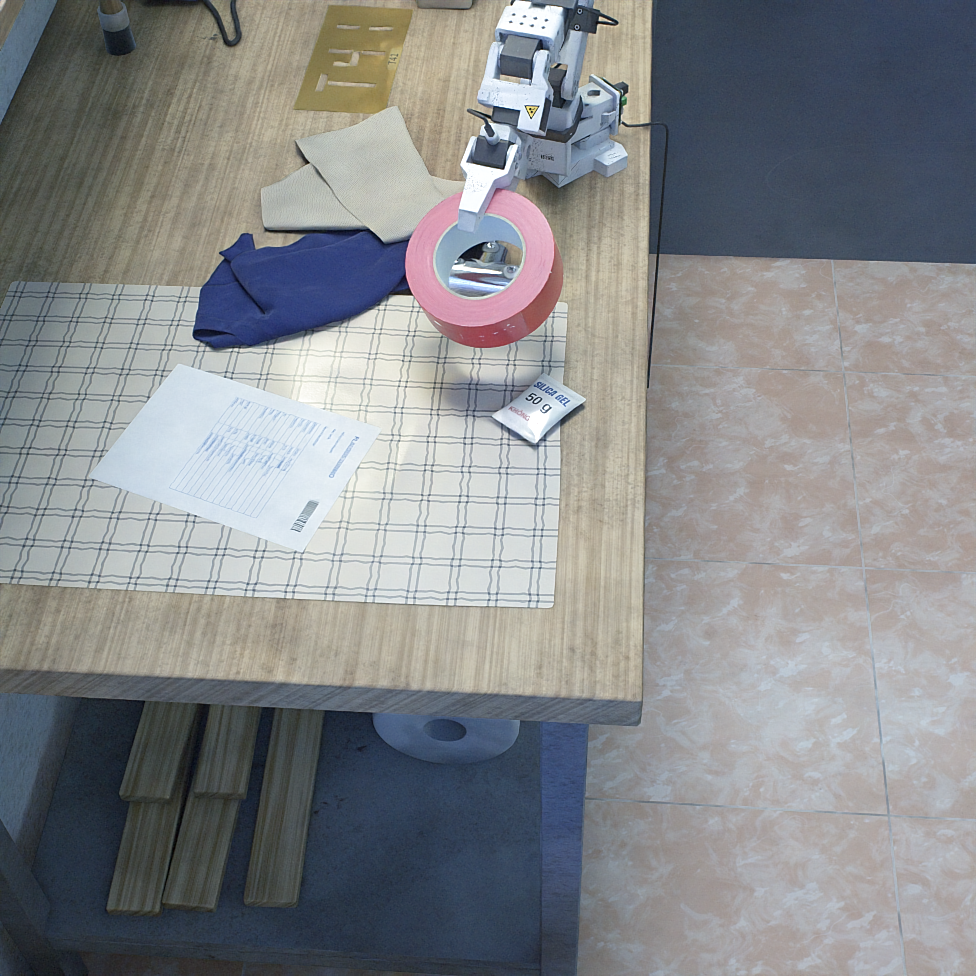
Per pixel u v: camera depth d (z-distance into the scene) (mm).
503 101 1310
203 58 1694
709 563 2220
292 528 1257
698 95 2398
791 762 2006
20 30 1675
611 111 1519
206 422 1336
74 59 1699
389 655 1176
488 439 1315
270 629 1194
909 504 2282
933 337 2508
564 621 1192
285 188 1526
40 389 1368
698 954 1841
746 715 2054
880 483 2310
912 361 2474
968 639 2124
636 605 1200
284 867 1692
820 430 2382
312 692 1170
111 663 1177
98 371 1381
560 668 1164
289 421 1334
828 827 1945
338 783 1779
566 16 1345
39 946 1687
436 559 1233
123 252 1487
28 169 1574
